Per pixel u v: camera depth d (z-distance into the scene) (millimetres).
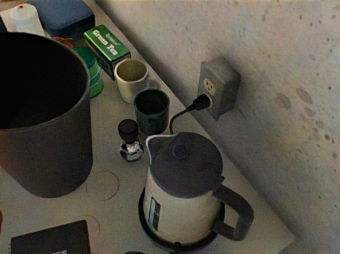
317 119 507
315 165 560
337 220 577
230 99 668
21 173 623
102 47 896
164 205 559
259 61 561
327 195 569
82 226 694
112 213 723
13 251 665
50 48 606
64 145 569
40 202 734
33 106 729
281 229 709
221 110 681
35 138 514
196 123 857
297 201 656
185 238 636
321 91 475
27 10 875
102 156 800
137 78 906
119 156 801
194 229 612
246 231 574
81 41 1020
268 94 581
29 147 534
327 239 628
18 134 496
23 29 891
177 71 856
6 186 754
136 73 891
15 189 750
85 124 587
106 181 764
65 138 554
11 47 622
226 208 733
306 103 512
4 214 718
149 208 622
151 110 861
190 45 737
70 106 715
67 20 959
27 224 707
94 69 840
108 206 732
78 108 521
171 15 748
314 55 456
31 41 607
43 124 488
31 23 882
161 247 671
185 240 643
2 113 708
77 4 1000
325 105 481
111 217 718
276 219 721
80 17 971
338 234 593
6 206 728
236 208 525
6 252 675
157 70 969
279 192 699
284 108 561
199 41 697
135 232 701
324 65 450
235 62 621
